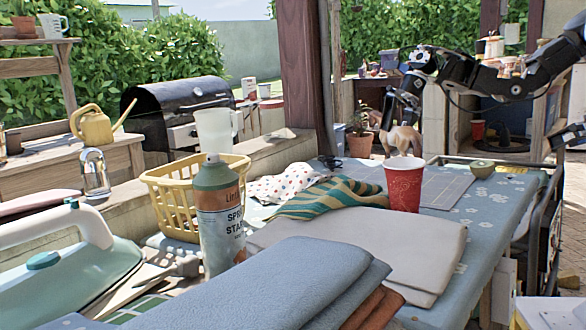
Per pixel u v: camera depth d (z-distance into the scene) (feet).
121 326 1.208
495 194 3.165
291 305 1.266
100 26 29.241
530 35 15.492
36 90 25.876
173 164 2.994
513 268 3.321
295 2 4.405
